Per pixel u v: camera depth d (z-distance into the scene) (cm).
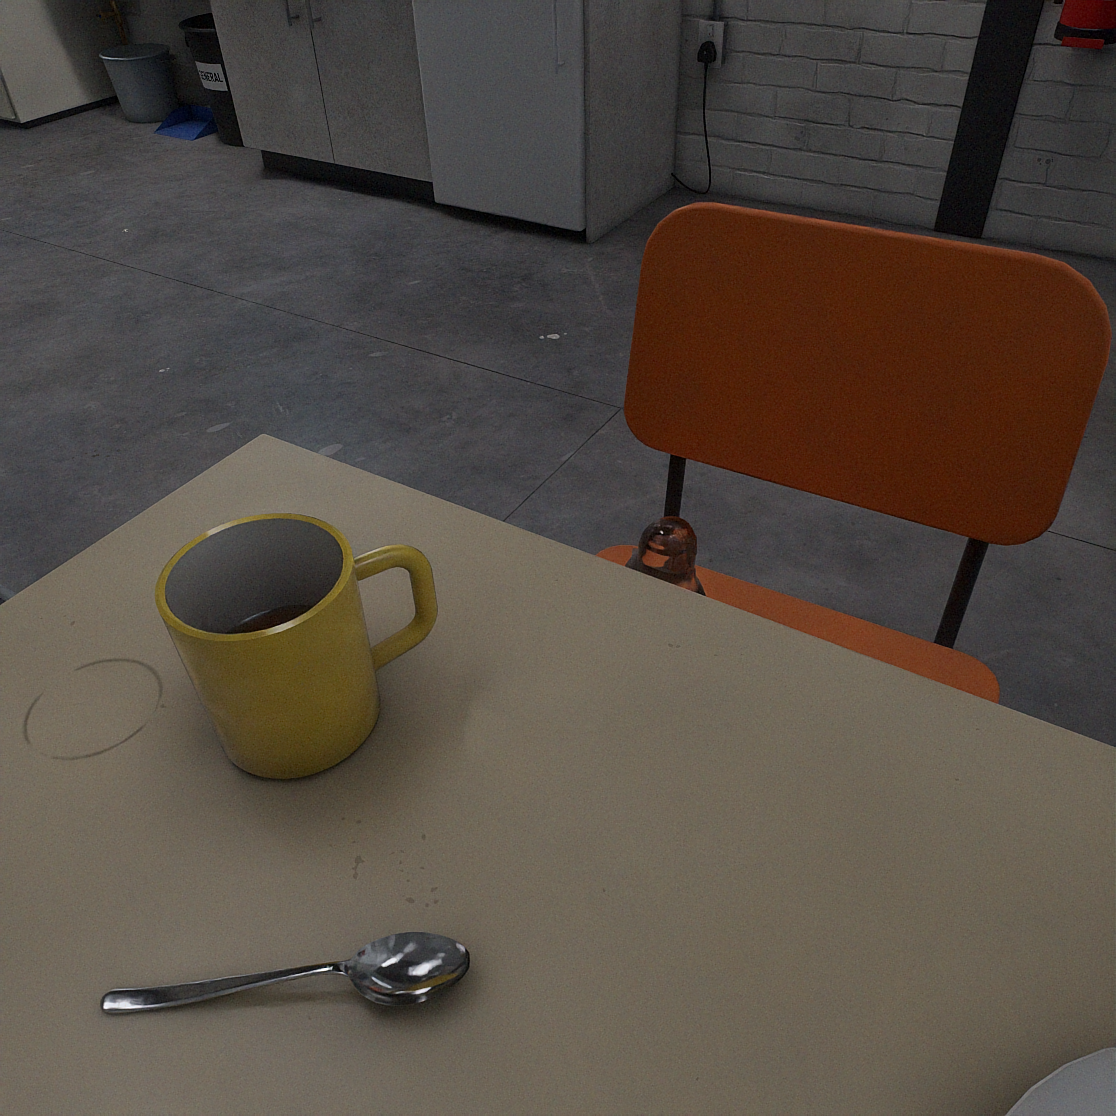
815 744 43.3
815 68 272.0
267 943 36.7
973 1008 34.0
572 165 265.0
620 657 47.9
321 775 42.8
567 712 45.2
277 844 40.1
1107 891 37.3
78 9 395.8
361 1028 34.1
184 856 39.8
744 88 285.8
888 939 36.0
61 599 52.7
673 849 39.3
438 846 39.8
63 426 208.7
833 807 40.7
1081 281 67.3
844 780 41.7
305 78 302.4
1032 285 68.9
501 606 51.1
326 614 37.8
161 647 49.5
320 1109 32.0
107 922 37.6
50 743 44.7
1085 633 150.1
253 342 237.3
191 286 265.1
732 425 86.6
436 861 39.2
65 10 391.5
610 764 42.8
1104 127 243.1
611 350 228.2
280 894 38.3
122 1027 34.4
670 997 34.6
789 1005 34.2
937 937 36.0
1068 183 254.6
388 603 51.6
